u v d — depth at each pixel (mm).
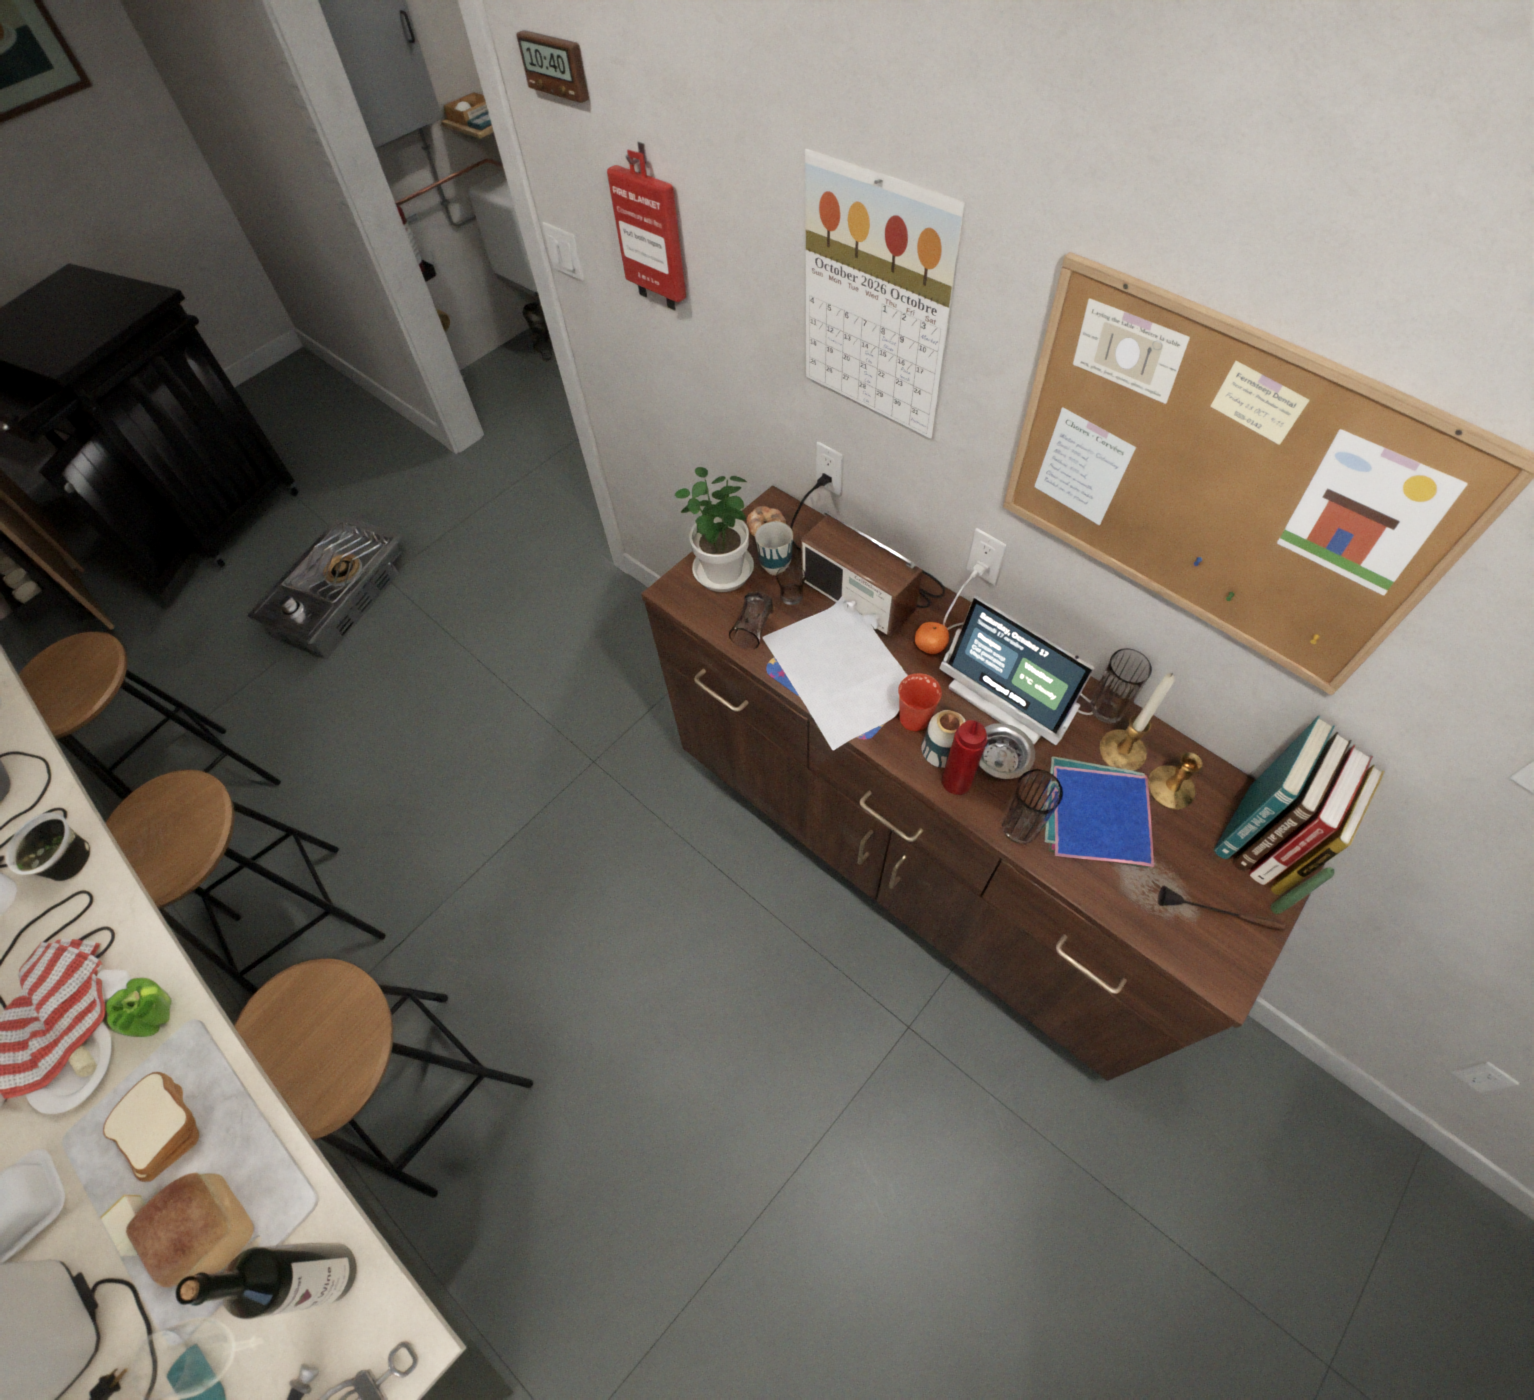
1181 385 1053
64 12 2454
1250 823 1270
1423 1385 1550
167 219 3051
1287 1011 1879
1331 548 1052
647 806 2386
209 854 1637
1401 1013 1587
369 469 3251
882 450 1578
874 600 1595
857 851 1897
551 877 2278
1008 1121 1896
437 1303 1699
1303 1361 1593
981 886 1555
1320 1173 1788
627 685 2616
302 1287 885
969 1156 1859
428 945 2181
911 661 1624
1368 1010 1658
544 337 3643
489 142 3065
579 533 2988
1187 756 1379
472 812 2395
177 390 2581
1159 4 780
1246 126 805
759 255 1435
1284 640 1206
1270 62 751
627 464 2343
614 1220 1813
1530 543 877
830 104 1125
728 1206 1823
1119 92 866
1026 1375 1616
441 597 2852
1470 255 744
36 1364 861
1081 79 884
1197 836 1401
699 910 2214
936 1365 1635
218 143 2815
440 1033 2054
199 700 2657
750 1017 2057
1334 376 902
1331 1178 1781
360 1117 1944
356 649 2744
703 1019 2058
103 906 1295
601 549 2939
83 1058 1131
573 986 2113
